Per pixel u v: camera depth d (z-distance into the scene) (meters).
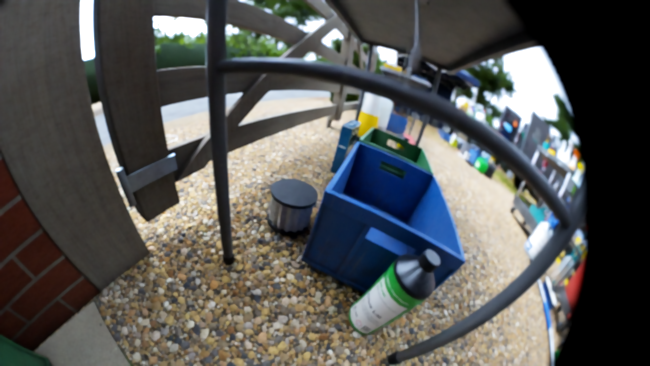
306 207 0.463
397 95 0.100
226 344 0.313
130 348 0.278
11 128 0.100
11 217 0.140
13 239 0.148
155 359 0.272
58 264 0.242
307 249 0.417
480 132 0.065
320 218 0.357
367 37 0.576
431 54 0.410
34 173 0.162
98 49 0.166
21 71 0.072
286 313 0.367
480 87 5.383
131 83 0.246
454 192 0.868
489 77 3.912
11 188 0.130
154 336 0.305
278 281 0.426
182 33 28.460
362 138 0.600
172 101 0.356
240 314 0.363
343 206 0.306
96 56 0.182
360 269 0.359
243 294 0.398
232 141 0.583
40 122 0.141
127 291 0.371
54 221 0.218
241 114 0.527
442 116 0.084
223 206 0.325
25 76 0.082
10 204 0.134
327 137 1.266
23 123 0.116
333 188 0.335
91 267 0.314
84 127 0.209
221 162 0.270
